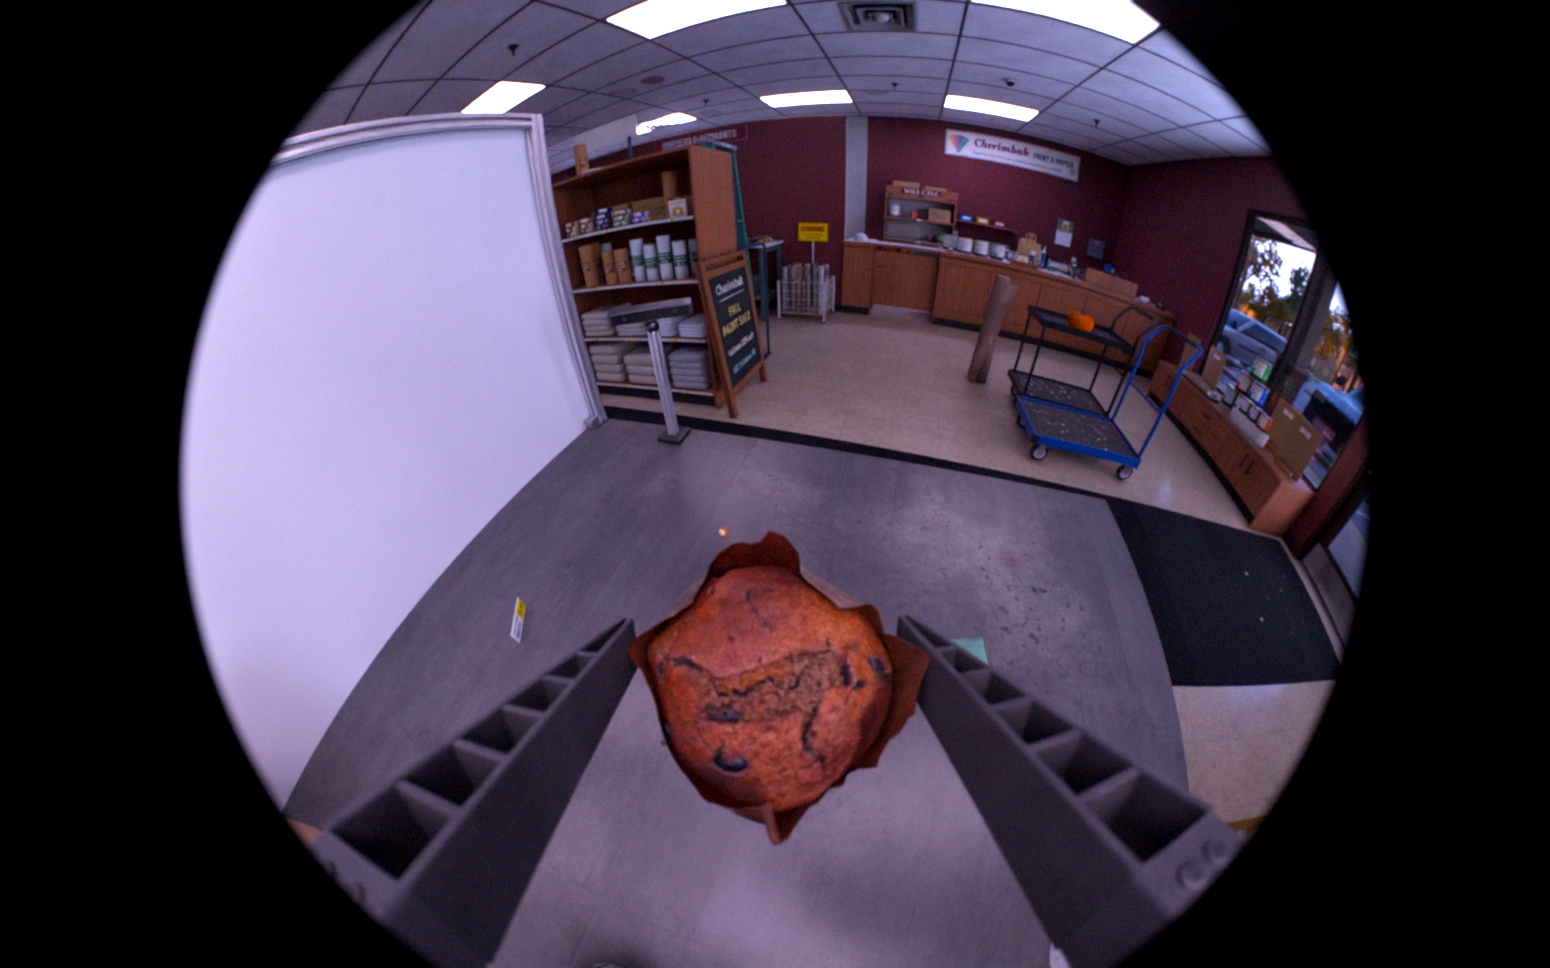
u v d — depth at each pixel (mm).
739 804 89
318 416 284
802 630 105
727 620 108
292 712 200
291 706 202
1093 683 363
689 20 1409
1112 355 3327
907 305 4097
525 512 670
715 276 1940
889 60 2079
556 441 814
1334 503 699
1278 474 1084
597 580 547
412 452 460
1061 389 2353
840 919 206
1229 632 891
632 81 2349
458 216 415
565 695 64
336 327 281
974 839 253
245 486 177
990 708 58
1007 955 136
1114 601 454
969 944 159
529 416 718
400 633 428
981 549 570
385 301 348
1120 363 3349
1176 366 2447
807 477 730
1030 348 3616
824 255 4007
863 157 4508
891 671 106
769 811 74
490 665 416
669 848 267
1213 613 994
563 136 3562
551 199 568
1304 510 982
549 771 51
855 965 163
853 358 3154
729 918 210
